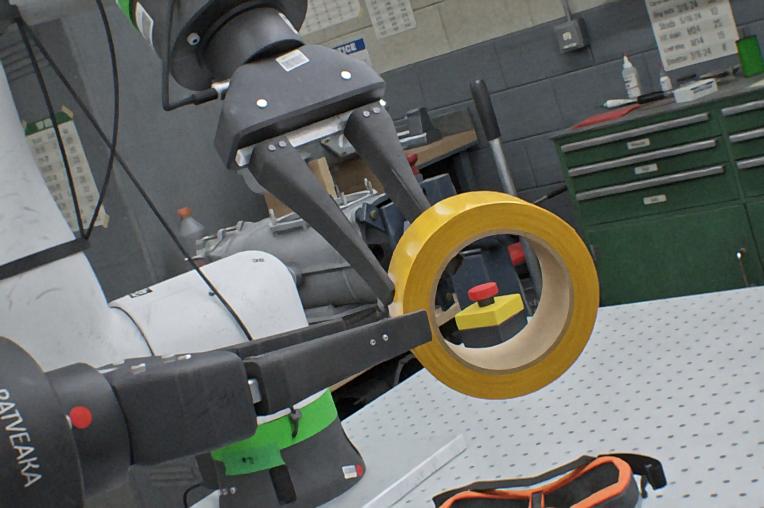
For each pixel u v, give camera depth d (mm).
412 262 691
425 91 5280
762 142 3859
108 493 4984
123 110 3832
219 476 1298
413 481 1274
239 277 1261
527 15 4883
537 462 1238
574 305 711
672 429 1212
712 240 4056
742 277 4031
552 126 4962
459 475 1272
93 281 1202
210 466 1363
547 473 1080
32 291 1152
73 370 549
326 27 5497
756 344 1386
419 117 5124
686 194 4063
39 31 3787
